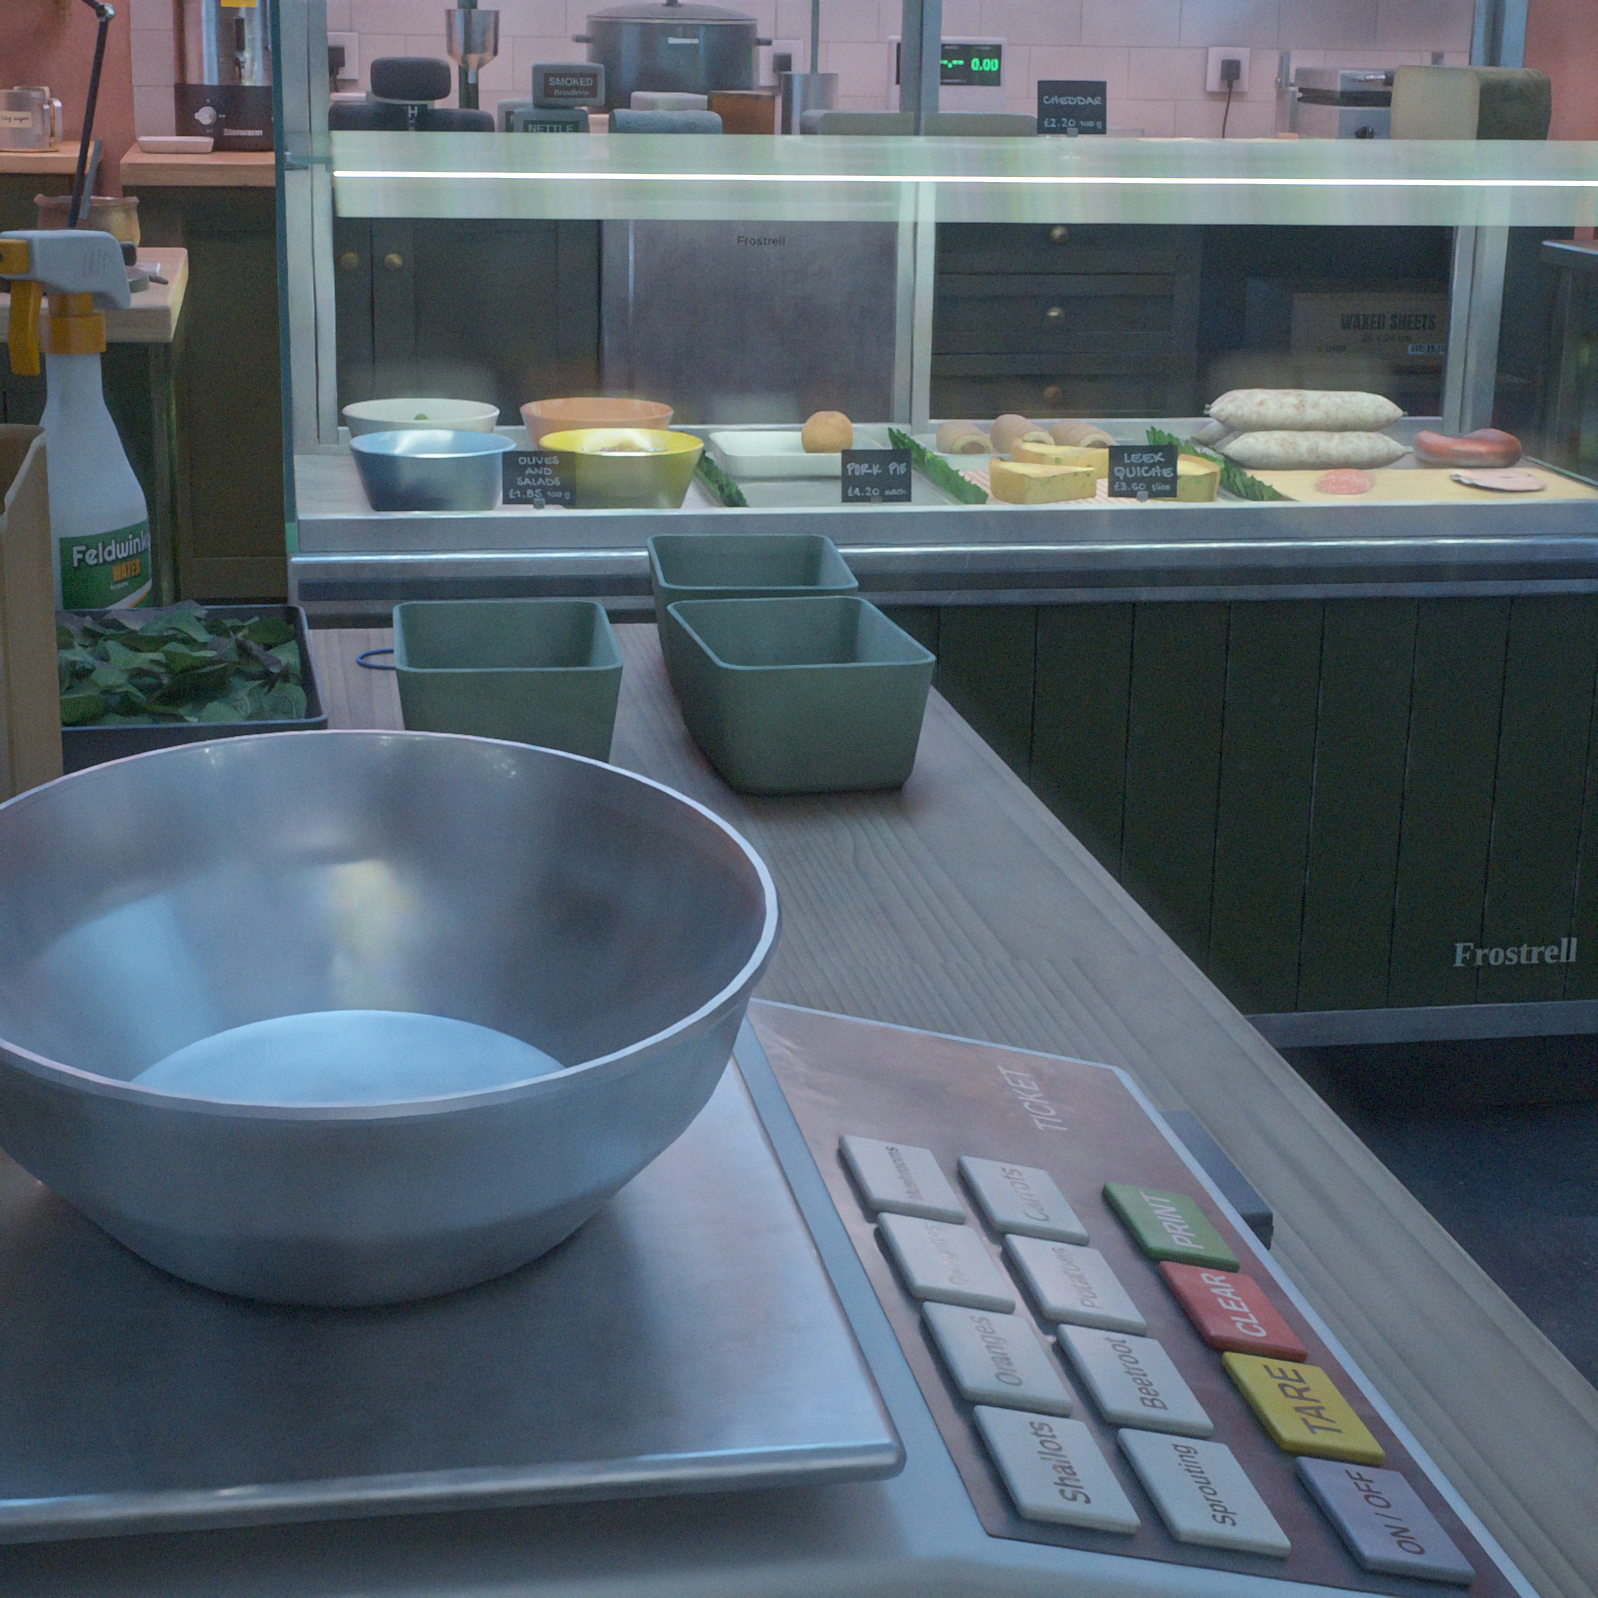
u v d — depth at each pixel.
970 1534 0.524
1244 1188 0.777
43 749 0.873
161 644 1.333
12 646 0.767
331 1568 0.507
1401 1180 3.026
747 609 1.393
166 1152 0.509
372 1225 0.515
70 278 1.435
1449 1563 0.555
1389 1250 0.830
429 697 1.242
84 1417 0.519
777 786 1.279
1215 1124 0.920
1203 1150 0.802
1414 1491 0.584
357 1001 0.715
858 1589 0.512
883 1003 1.023
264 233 4.875
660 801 0.695
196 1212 0.517
